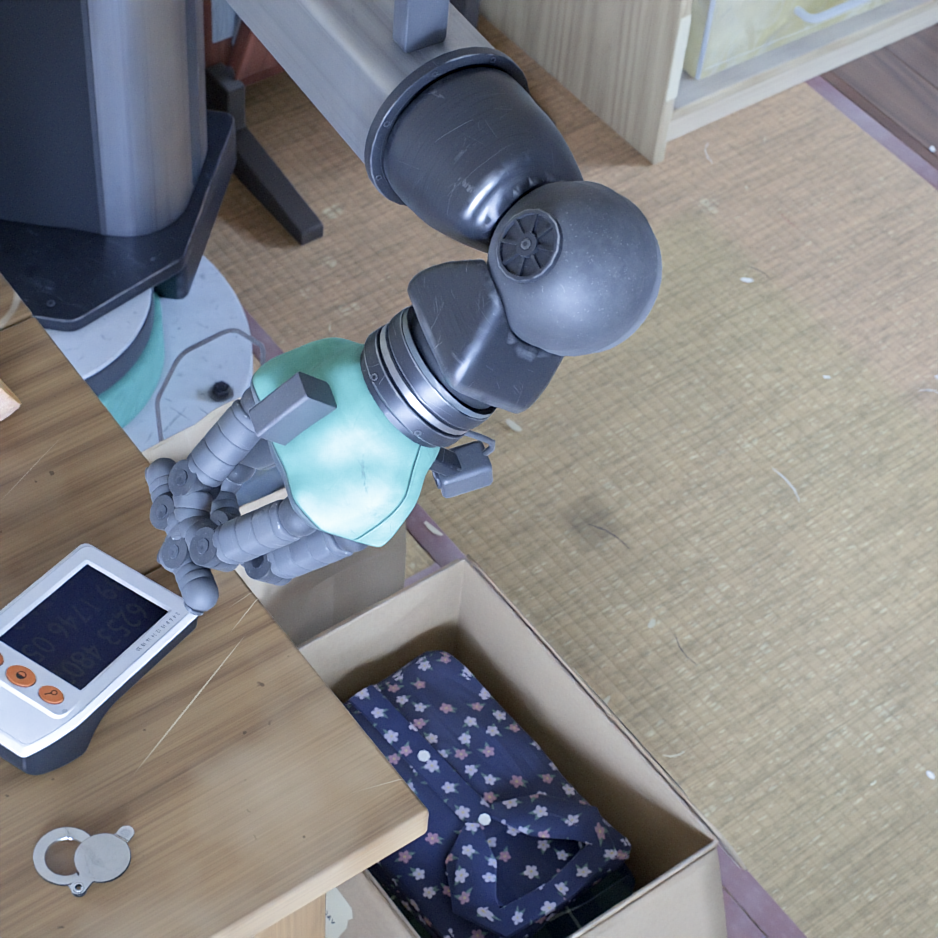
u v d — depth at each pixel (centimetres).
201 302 204.8
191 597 86.3
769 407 207.7
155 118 184.6
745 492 199.7
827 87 243.8
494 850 151.0
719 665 185.4
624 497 198.1
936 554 196.2
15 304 112.5
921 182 233.4
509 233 78.7
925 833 174.9
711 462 202.0
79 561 98.9
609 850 150.2
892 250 225.1
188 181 196.8
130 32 175.4
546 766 156.8
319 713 96.0
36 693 91.8
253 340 156.8
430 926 148.0
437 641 169.0
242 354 200.4
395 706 159.1
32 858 89.6
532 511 196.0
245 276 214.5
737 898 169.3
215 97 220.6
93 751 93.6
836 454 204.0
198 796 92.5
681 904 146.3
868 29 240.7
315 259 217.0
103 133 184.3
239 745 94.5
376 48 84.6
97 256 192.5
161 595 98.1
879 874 171.8
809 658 186.7
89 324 188.7
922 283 221.9
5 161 188.9
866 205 229.9
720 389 208.8
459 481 91.0
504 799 154.3
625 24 223.3
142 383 192.2
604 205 78.2
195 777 93.1
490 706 160.7
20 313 112.1
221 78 218.7
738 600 190.6
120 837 90.2
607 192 79.3
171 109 185.8
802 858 172.4
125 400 190.4
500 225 79.8
